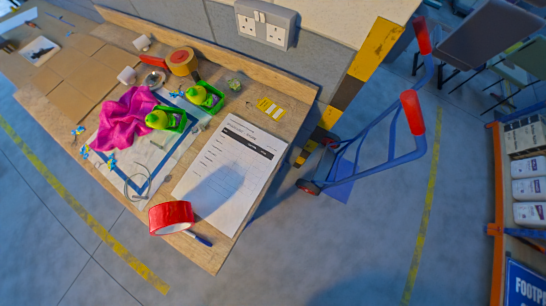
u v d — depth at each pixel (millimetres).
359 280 1074
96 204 1209
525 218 1000
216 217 412
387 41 284
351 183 1338
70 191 1235
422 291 1034
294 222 1228
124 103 525
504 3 921
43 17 926
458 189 1328
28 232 1091
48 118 510
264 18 336
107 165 450
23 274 979
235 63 548
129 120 488
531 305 813
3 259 1003
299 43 400
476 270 1075
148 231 1160
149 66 604
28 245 1056
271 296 1034
